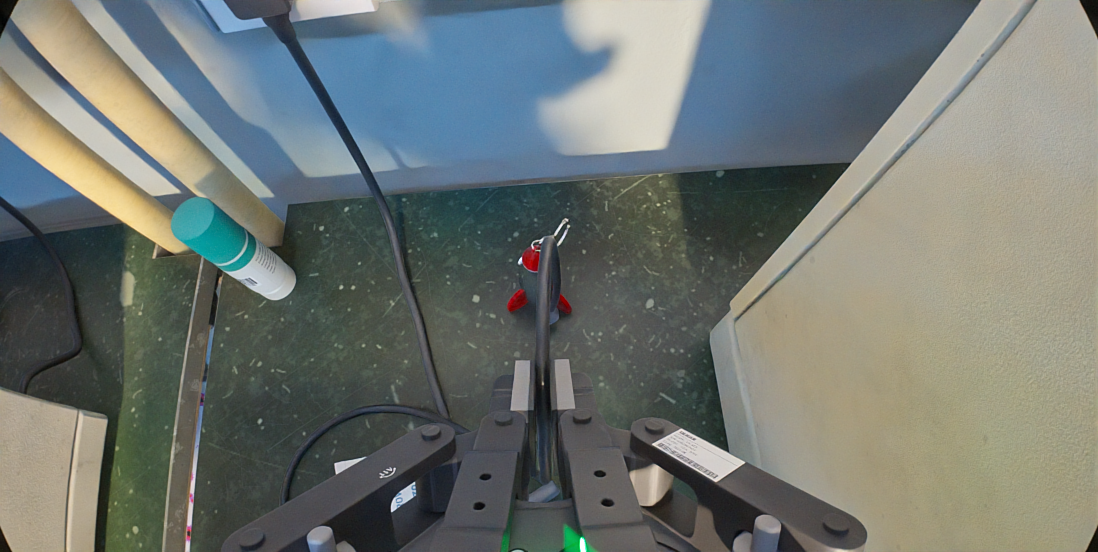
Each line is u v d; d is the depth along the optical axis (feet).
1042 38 0.277
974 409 0.376
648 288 1.223
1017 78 0.307
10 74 0.928
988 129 0.342
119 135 1.198
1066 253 0.284
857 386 0.551
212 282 1.329
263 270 1.123
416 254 1.276
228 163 1.364
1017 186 0.321
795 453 0.716
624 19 1.029
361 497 0.350
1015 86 0.310
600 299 1.216
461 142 1.371
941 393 0.416
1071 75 0.259
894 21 1.043
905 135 0.439
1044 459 0.304
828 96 1.280
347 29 0.997
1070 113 0.267
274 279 1.170
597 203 1.312
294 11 0.791
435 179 1.525
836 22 1.049
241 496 1.073
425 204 1.328
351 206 1.333
